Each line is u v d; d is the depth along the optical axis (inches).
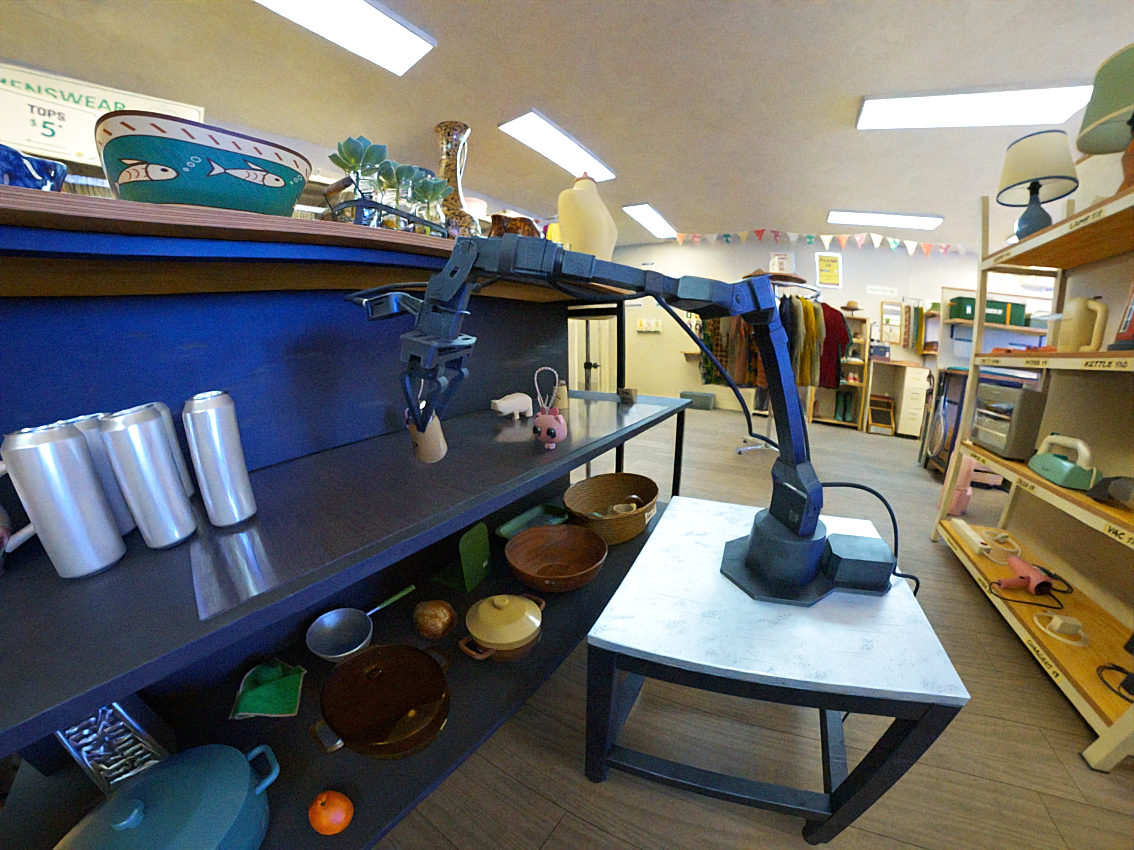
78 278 8.88
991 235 76.40
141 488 8.38
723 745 22.63
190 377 15.25
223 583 8.28
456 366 17.34
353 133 60.62
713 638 15.06
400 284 15.81
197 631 6.20
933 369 120.71
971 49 24.69
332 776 13.03
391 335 29.25
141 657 4.84
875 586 15.89
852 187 79.85
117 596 6.39
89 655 4.33
